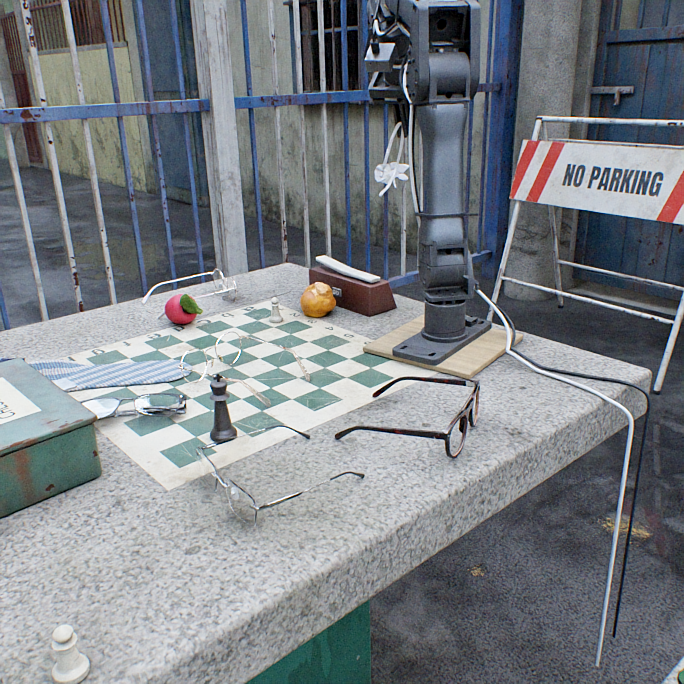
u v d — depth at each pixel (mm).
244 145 5516
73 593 563
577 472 1991
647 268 3291
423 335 1021
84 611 544
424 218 984
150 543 620
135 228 2385
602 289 3596
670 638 1412
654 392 2444
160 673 491
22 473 663
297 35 2612
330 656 1091
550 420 812
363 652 1149
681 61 2941
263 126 5253
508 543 1704
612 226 3369
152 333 1128
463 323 1008
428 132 935
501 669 1351
